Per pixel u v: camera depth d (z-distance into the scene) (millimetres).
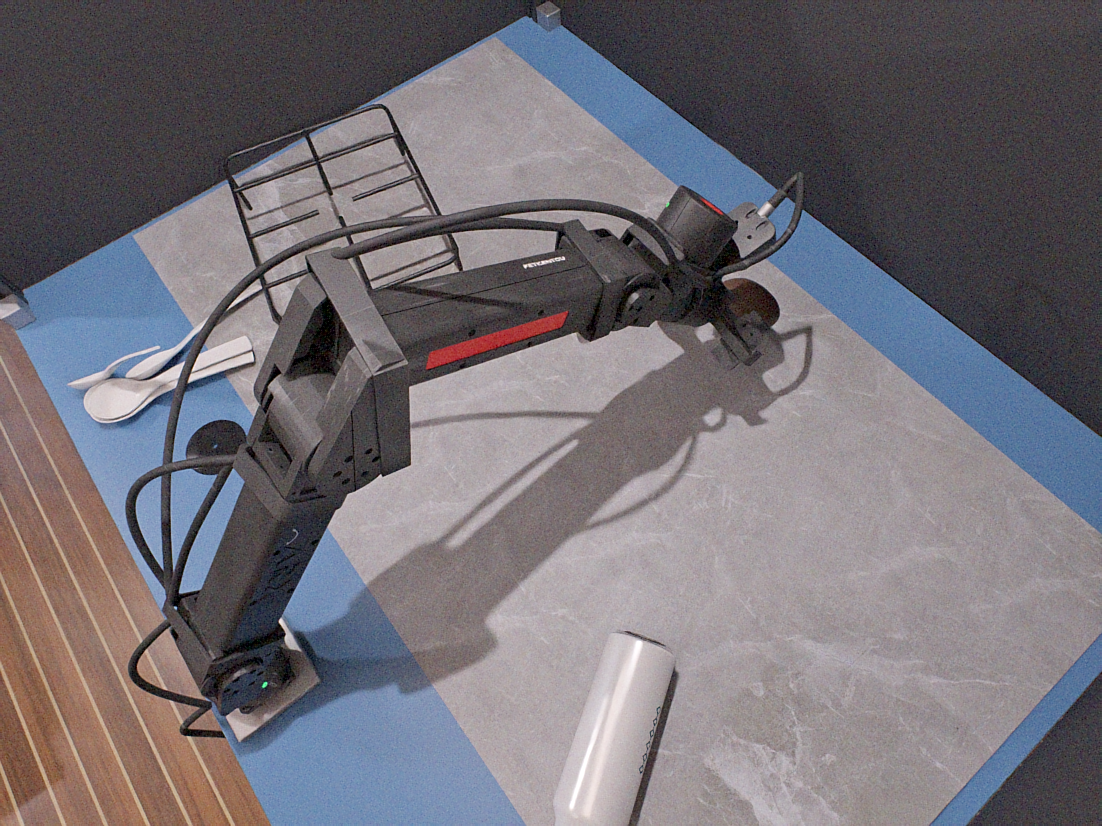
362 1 923
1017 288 721
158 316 874
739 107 888
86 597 1495
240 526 487
